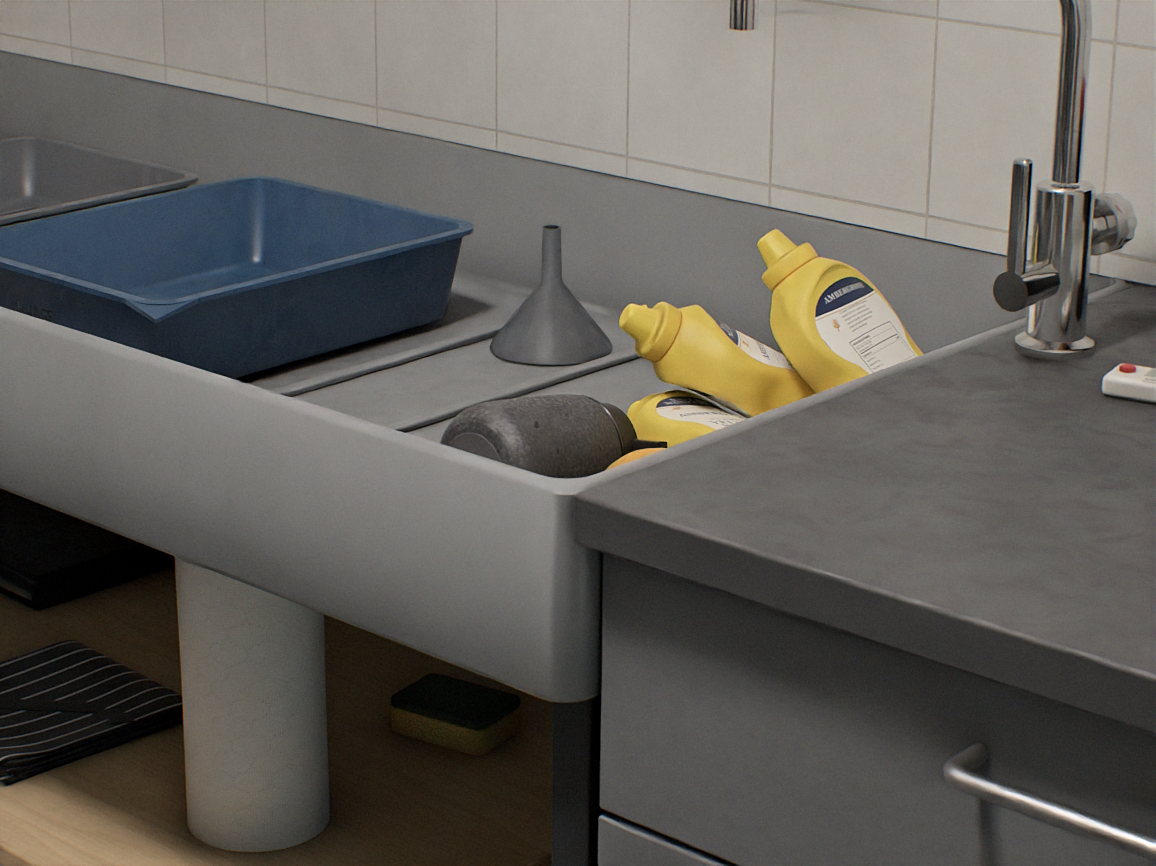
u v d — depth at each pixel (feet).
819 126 6.446
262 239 7.409
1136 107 5.821
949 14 6.105
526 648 4.701
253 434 5.100
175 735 6.977
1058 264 5.286
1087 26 5.164
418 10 7.321
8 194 8.139
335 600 5.047
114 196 7.420
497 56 7.151
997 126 6.087
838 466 4.674
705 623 4.479
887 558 4.233
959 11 6.084
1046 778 4.052
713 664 4.489
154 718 7.000
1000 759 4.106
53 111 8.607
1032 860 4.110
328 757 6.855
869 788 4.310
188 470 5.274
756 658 4.416
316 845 6.376
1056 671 3.902
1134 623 3.975
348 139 7.641
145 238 7.131
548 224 7.160
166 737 6.964
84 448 5.509
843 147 6.411
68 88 8.521
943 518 4.417
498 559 4.696
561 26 6.961
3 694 7.147
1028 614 4.007
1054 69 5.944
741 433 4.851
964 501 4.500
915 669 4.182
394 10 7.388
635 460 4.697
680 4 6.660
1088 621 3.981
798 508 4.459
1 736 6.860
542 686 4.696
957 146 6.178
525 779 6.739
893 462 4.698
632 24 6.787
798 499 4.503
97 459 5.485
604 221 7.013
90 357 5.416
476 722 6.834
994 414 4.975
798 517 4.416
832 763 4.353
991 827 4.151
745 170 6.642
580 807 4.873
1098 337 5.494
